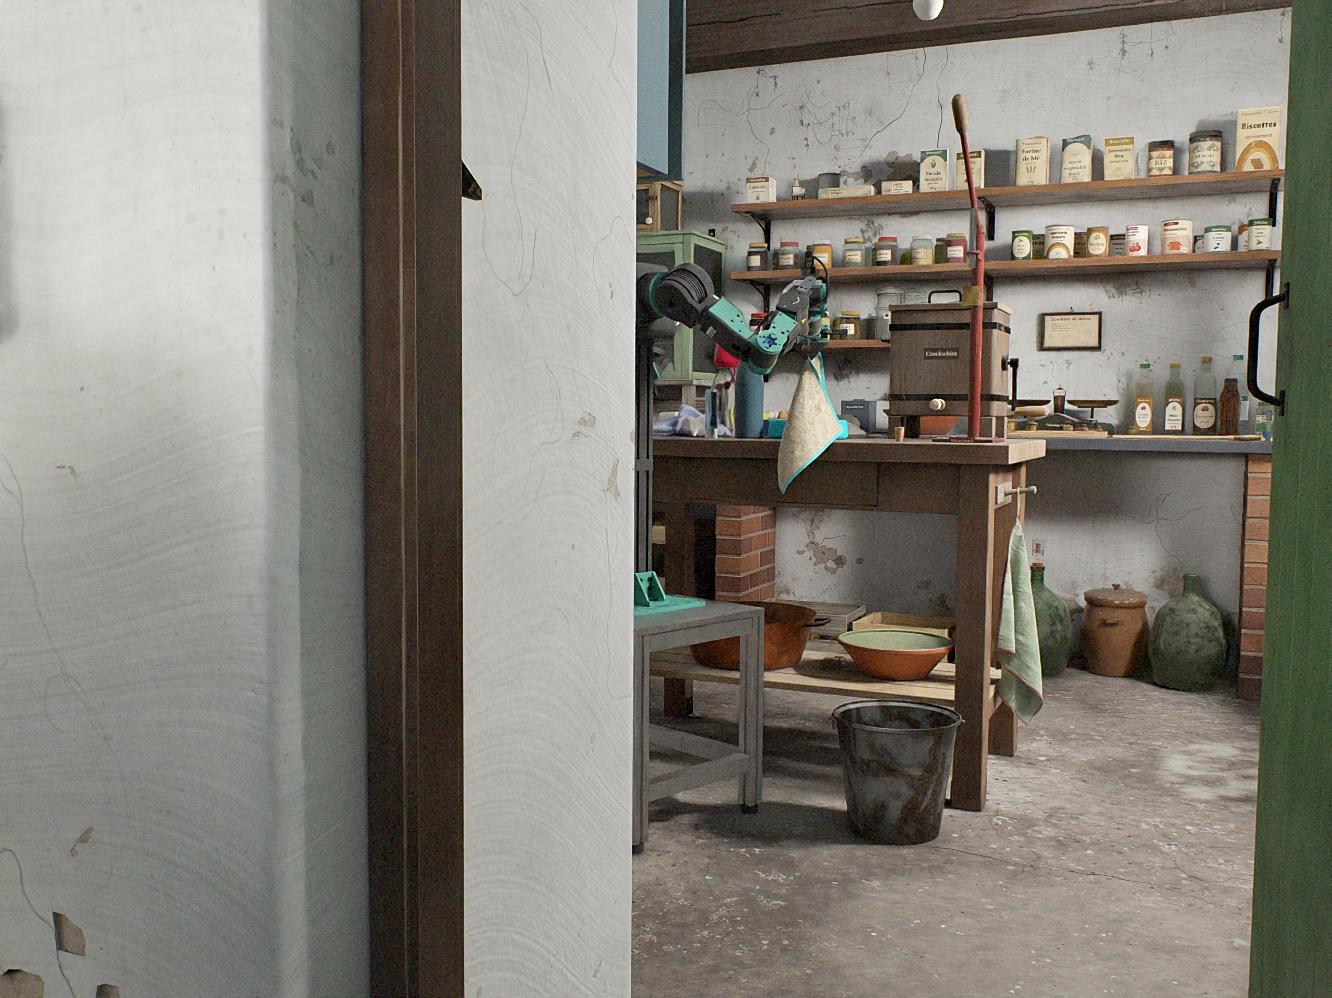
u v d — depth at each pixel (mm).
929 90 4685
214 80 930
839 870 2463
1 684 1066
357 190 1012
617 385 1462
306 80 951
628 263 1477
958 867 2485
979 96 4613
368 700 1040
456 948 1089
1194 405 4301
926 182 4504
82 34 980
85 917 1039
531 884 1317
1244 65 4247
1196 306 4355
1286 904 1378
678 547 3647
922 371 3151
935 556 4789
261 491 935
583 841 1425
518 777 1284
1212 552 4382
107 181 981
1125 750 3368
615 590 1477
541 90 1274
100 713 1019
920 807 2598
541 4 1268
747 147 4995
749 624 2752
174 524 974
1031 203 4518
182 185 949
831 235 4875
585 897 1435
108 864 1025
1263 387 4283
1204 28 4289
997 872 2459
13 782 1067
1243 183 4095
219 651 962
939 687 3041
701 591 4958
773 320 2602
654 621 2591
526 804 1301
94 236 991
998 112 4589
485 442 1205
